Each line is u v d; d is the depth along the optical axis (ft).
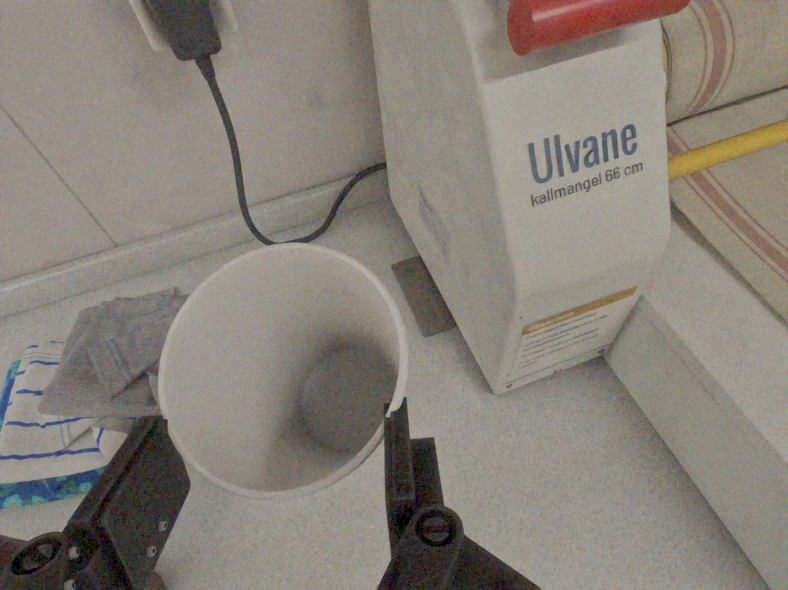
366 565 1.173
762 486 0.994
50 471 1.301
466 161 0.977
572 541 1.165
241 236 1.821
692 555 1.126
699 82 1.177
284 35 1.377
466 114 0.900
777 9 1.161
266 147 1.629
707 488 1.168
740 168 1.346
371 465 1.314
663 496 1.205
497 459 1.294
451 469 1.289
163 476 0.455
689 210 1.260
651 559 1.129
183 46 1.107
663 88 0.895
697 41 1.133
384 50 1.277
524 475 1.264
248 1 1.281
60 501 1.331
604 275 1.013
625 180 0.933
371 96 1.617
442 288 1.525
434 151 1.153
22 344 1.662
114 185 1.548
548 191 0.900
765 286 1.128
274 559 1.199
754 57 1.184
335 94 1.568
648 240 0.989
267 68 1.431
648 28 0.852
